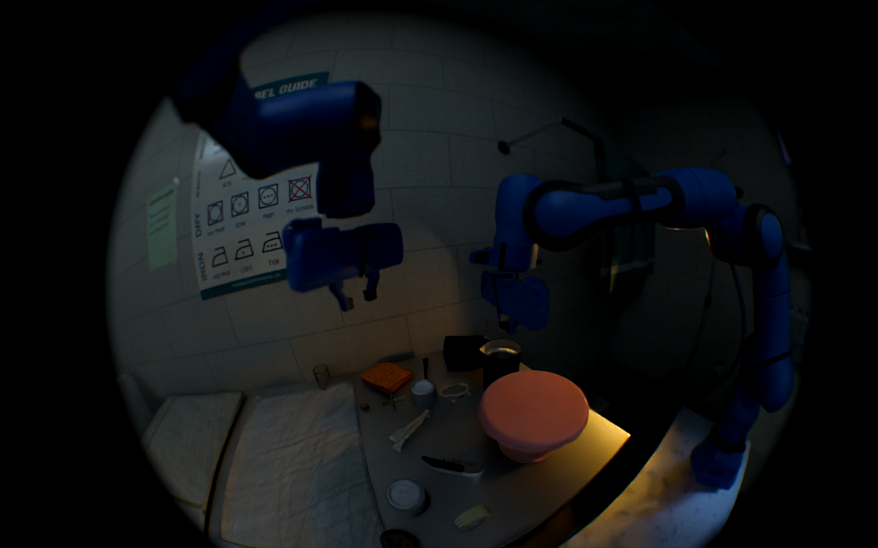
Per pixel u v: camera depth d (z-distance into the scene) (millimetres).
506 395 356
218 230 355
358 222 571
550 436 252
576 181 935
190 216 281
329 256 242
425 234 670
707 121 398
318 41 290
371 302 639
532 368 1057
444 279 732
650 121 781
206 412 276
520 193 342
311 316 559
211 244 349
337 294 270
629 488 264
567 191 237
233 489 126
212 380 387
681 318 956
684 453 261
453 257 729
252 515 101
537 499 228
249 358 470
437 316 750
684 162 697
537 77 704
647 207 199
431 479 289
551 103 772
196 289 339
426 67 507
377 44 397
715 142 423
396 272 655
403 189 606
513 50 611
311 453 304
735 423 132
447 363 654
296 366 556
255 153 121
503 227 377
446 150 632
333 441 350
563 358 1180
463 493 259
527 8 359
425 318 731
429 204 653
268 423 349
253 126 99
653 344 1174
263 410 388
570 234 249
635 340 1324
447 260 722
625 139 1024
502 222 374
